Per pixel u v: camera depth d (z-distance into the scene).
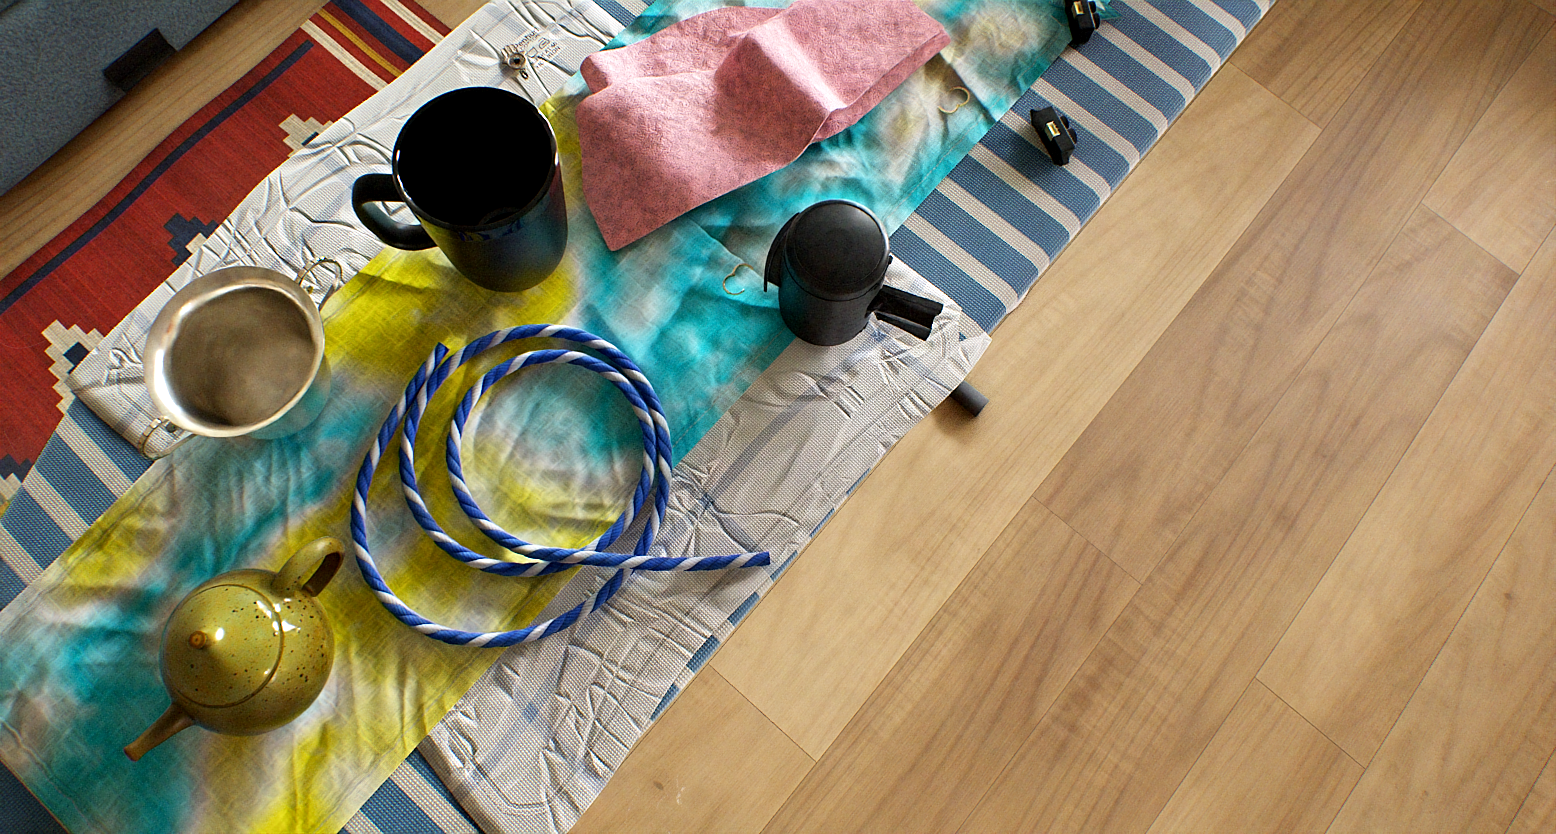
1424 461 1.566
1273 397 1.587
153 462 0.584
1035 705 1.442
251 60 1.695
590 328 0.614
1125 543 1.513
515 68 0.663
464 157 0.585
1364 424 1.580
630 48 0.662
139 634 0.555
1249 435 1.568
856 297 0.550
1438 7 1.817
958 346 0.622
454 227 0.520
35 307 1.551
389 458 0.587
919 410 0.608
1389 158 1.720
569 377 0.605
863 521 1.508
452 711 0.550
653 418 0.594
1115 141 0.667
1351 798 1.419
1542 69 1.786
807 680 1.440
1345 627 1.488
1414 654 1.480
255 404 0.588
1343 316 1.631
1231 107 1.736
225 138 1.645
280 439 0.588
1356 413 1.584
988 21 0.688
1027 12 0.691
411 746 0.544
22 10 1.393
